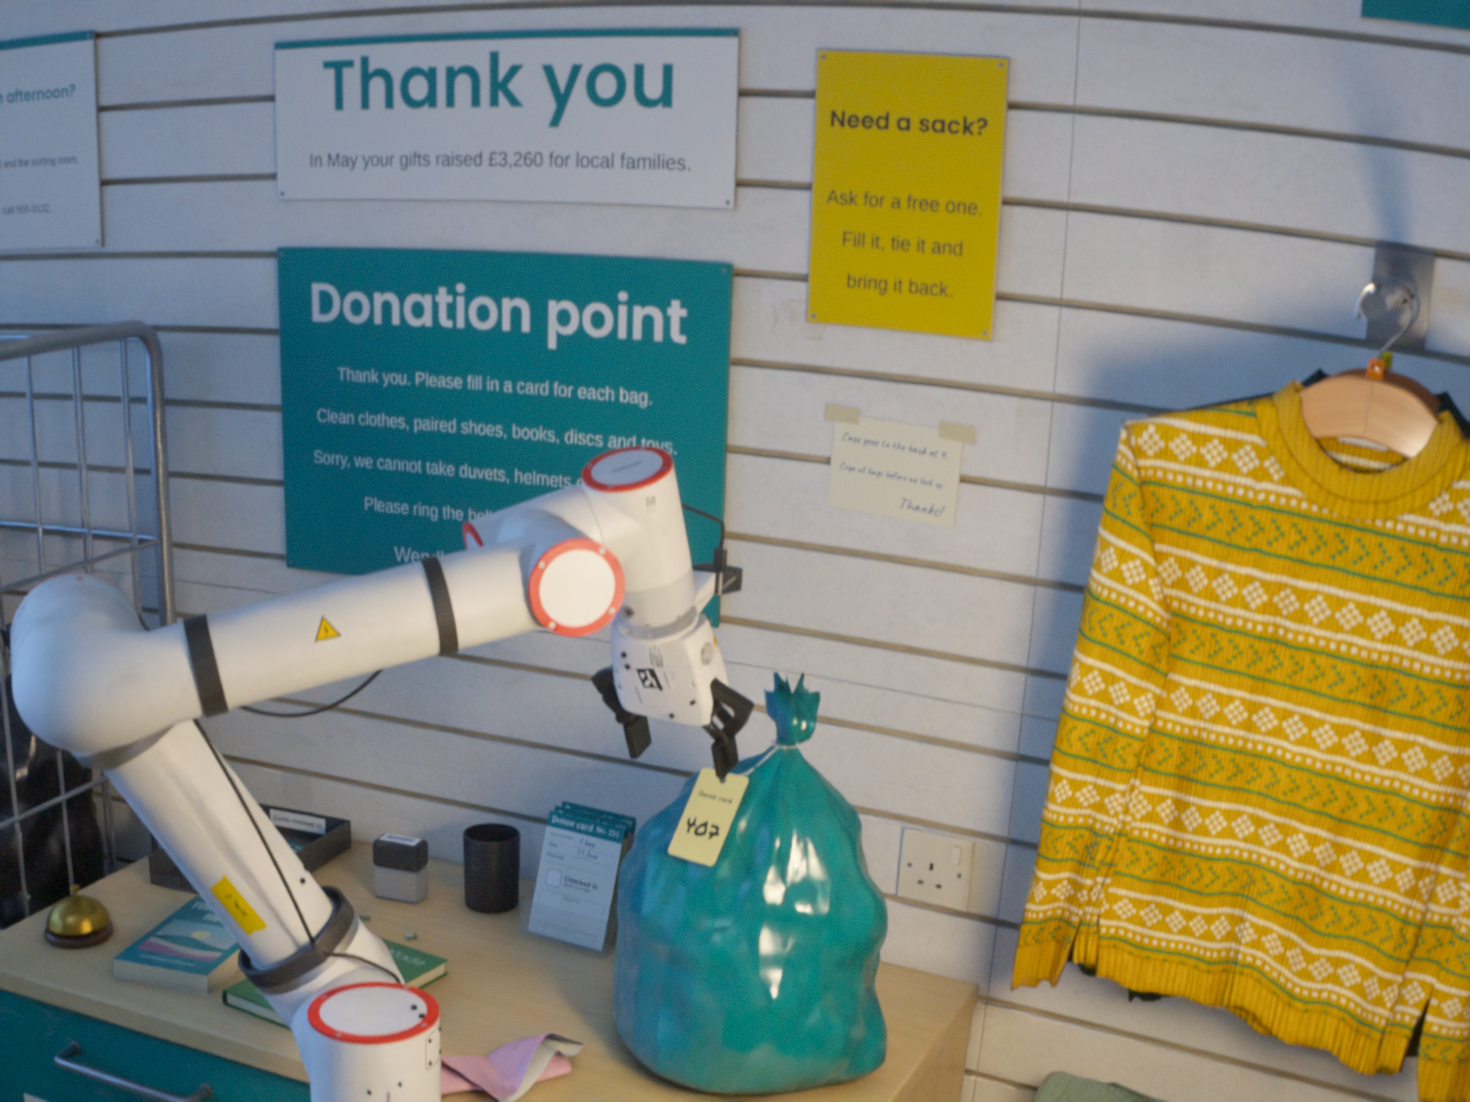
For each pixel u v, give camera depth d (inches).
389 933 87.67
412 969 82.38
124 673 54.09
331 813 98.85
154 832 62.92
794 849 69.40
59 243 91.92
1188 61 61.58
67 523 99.99
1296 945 66.11
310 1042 62.64
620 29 72.22
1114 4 61.99
